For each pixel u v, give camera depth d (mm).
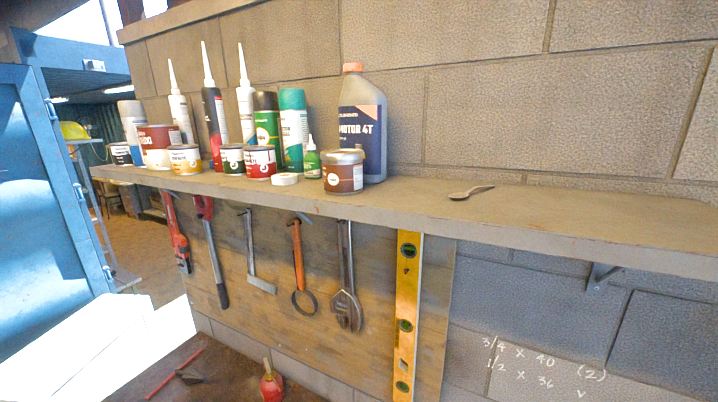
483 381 693
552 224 336
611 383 549
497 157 532
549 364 599
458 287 652
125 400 1044
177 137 805
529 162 509
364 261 739
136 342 1780
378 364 828
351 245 725
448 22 506
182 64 883
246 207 908
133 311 1755
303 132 650
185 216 1110
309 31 642
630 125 428
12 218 1575
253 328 1111
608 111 436
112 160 6641
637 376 525
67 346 1454
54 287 1786
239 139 859
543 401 630
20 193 1592
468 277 632
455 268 641
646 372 516
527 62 468
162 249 4255
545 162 497
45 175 1697
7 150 1526
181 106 848
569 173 488
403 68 571
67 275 1851
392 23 552
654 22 385
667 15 377
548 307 568
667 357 493
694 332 464
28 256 1674
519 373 639
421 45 539
